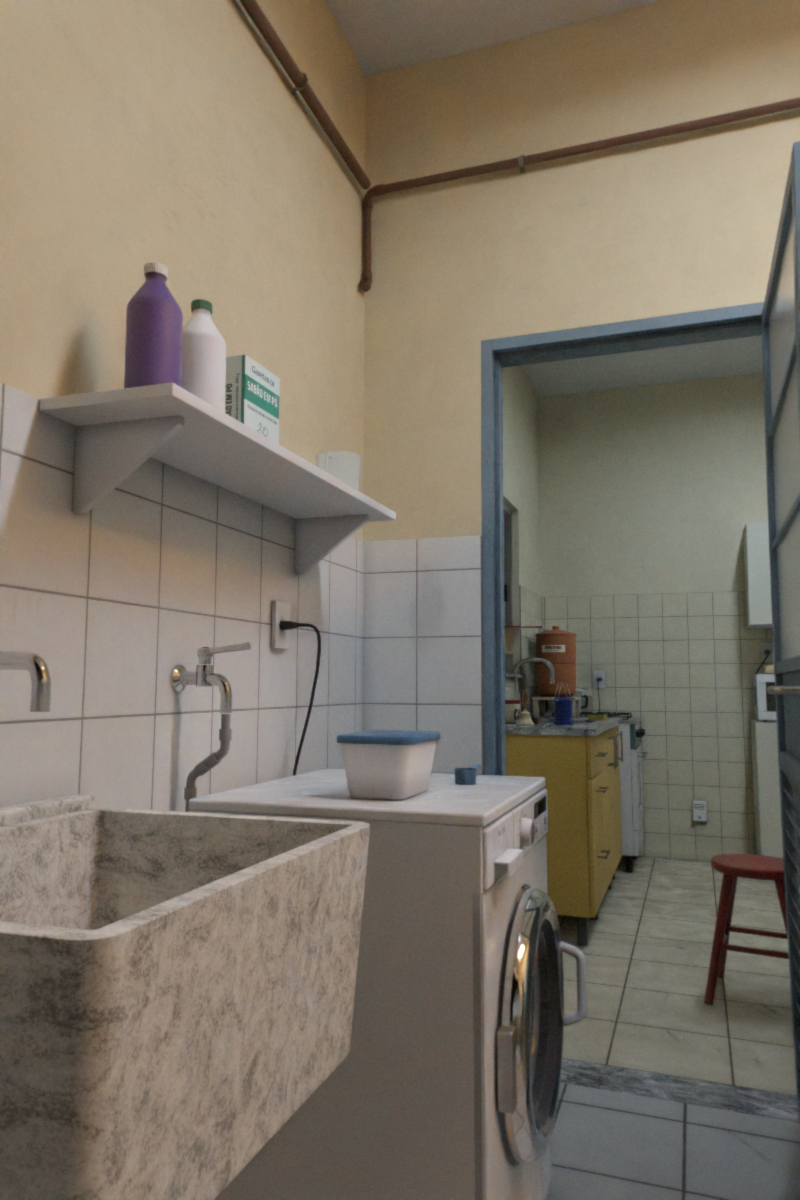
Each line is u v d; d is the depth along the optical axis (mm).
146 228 1643
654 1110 2183
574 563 5686
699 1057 2493
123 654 1521
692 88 2470
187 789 1633
